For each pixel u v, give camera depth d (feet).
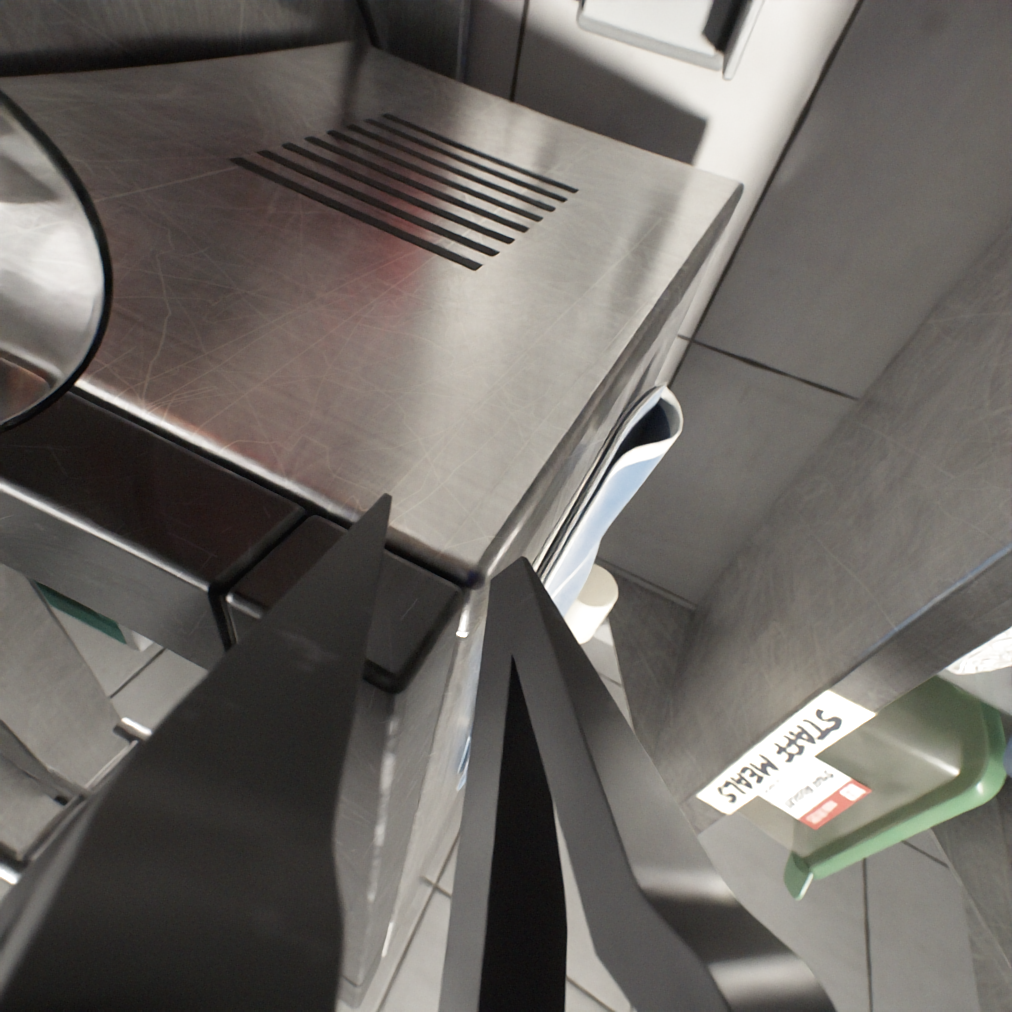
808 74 1.292
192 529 0.427
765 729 1.156
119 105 0.886
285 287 0.665
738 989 0.219
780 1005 0.225
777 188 1.415
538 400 0.610
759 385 1.694
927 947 2.162
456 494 0.496
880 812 1.499
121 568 0.437
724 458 1.877
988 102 1.224
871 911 2.194
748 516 1.971
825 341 1.561
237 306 0.623
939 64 1.219
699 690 1.717
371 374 0.588
